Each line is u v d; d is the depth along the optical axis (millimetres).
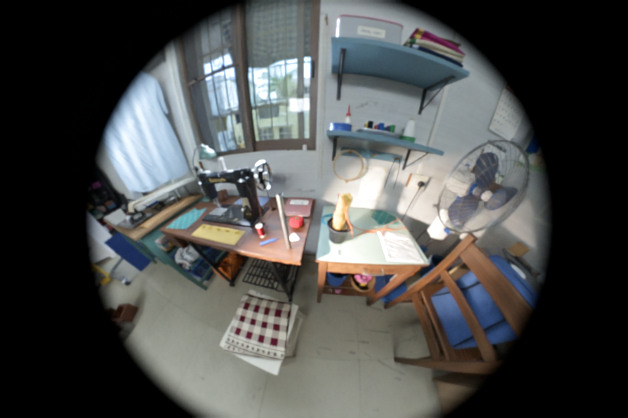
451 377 292
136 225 394
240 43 265
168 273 838
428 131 419
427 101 341
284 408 307
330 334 665
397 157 520
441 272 385
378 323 708
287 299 863
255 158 614
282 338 365
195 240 392
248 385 372
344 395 369
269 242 412
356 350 574
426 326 391
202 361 405
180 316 579
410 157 517
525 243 292
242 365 454
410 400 293
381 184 636
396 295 845
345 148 534
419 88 317
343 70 316
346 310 805
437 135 418
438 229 493
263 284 868
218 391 305
